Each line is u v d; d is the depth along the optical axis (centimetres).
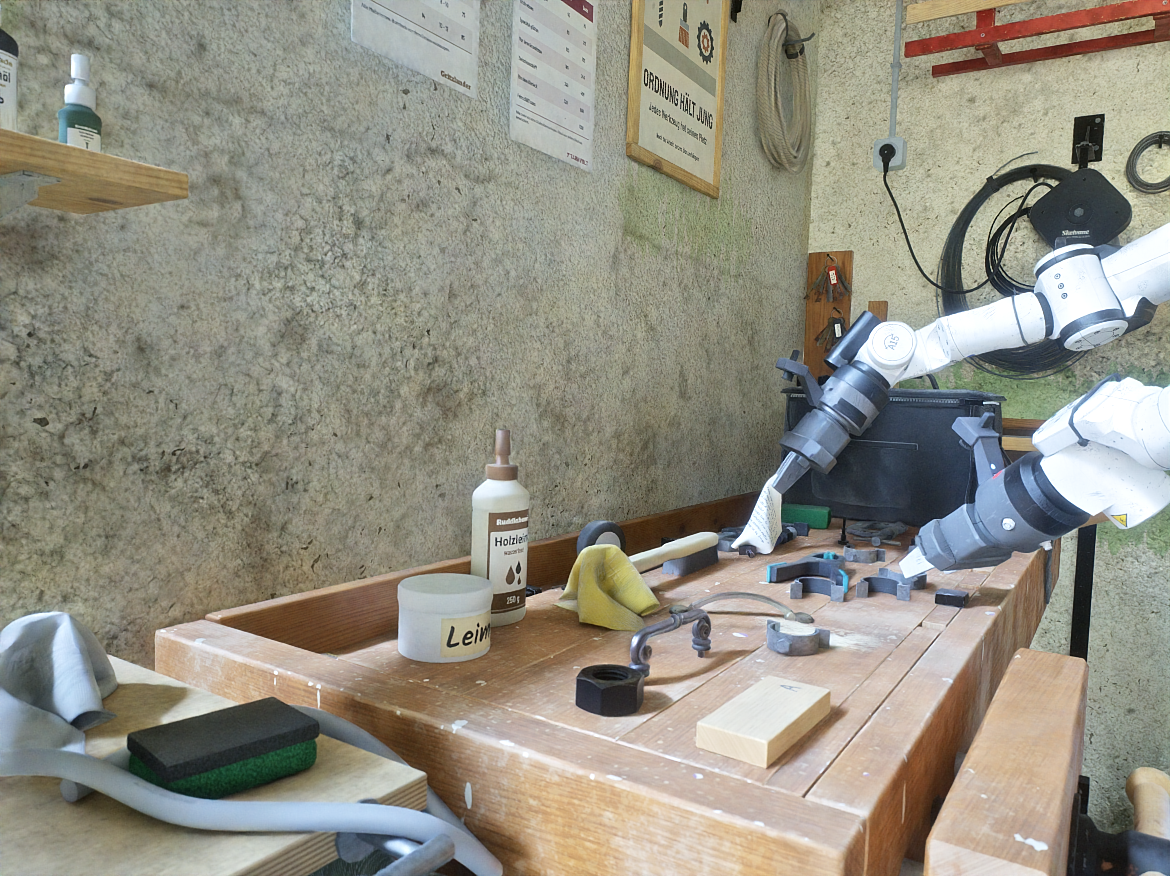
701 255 170.8
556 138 124.4
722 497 186.5
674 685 67.3
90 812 44.9
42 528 69.6
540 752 54.2
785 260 211.2
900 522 146.2
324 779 49.5
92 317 71.8
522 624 83.1
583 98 129.7
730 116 178.9
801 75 201.3
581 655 74.0
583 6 128.2
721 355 181.9
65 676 54.6
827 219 222.5
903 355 118.6
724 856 47.0
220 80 80.6
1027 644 128.8
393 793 48.4
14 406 67.3
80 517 72.1
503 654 73.6
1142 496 79.5
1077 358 192.5
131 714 57.9
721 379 182.4
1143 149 182.8
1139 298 111.3
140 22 73.9
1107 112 188.1
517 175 119.2
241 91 82.6
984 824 47.0
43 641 56.8
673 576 106.9
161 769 44.4
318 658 70.8
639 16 141.0
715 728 54.8
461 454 113.0
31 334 68.0
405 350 102.8
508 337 119.4
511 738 56.1
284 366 88.6
